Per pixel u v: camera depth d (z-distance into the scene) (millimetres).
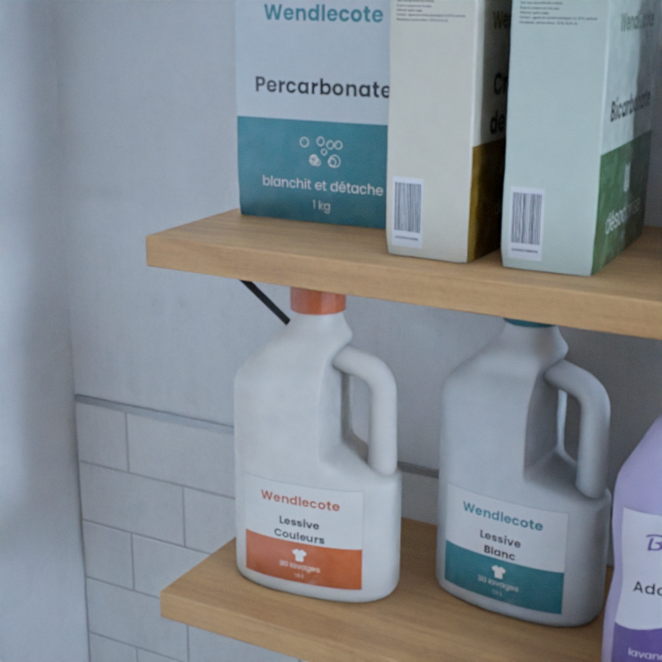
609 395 1078
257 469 1039
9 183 1248
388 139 887
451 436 1018
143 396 1341
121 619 1441
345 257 902
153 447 1348
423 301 868
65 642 1441
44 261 1313
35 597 1380
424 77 859
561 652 973
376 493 1015
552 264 855
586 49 806
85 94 1274
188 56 1201
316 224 1018
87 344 1362
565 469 1010
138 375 1337
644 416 1068
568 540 981
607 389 1078
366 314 1178
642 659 895
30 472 1342
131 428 1356
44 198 1298
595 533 984
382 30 953
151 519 1377
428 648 978
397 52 866
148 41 1219
